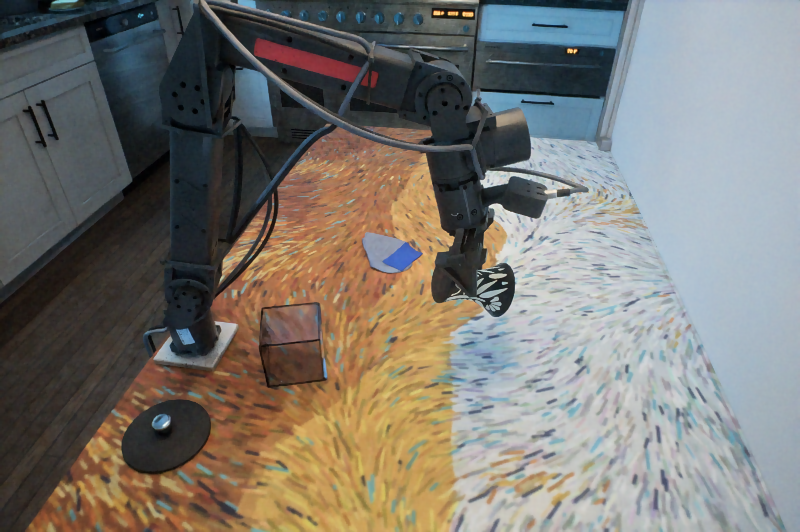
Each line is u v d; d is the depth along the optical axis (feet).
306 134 10.476
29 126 6.227
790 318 1.779
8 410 4.986
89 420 4.919
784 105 1.920
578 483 1.824
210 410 2.070
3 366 5.468
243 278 2.804
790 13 1.914
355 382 2.206
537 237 3.188
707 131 2.563
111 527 1.662
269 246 3.067
